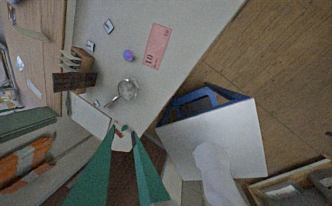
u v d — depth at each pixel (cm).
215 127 41.8
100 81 40.3
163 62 30.2
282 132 104.0
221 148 43.1
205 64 101.1
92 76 37.6
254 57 86.8
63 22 30.5
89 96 45.8
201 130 44.4
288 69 82.6
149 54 30.3
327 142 94.4
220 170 33.0
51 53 37.0
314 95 83.8
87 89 44.4
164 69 30.9
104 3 28.0
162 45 28.1
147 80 34.1
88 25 32.2
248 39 83.1
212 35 24.0
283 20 72.1
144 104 38.4
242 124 38.0
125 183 97.0
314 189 105.3
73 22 33.5
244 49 86.7
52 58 37.9
